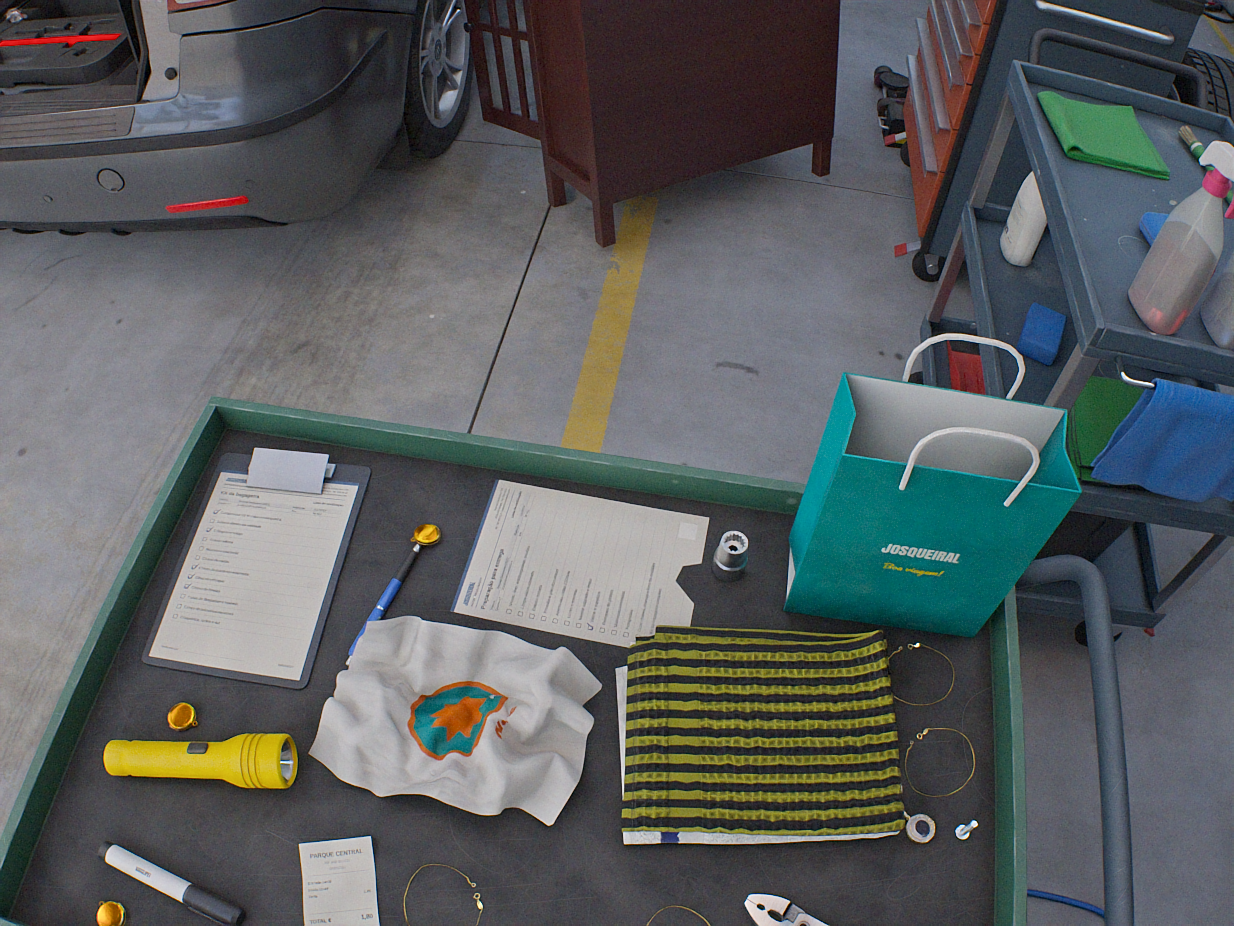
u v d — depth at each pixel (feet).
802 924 2.056
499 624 2.559
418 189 8.357
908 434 2.278
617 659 2.503
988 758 2.330
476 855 2.164
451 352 7.067
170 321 7.256
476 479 2.861
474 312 7.343
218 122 5.601
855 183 8.603
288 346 7.085
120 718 2.330
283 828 2.179
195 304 7.382
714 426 6.674
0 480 6.219
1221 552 4.321
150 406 6.685
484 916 2.072
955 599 2.402
